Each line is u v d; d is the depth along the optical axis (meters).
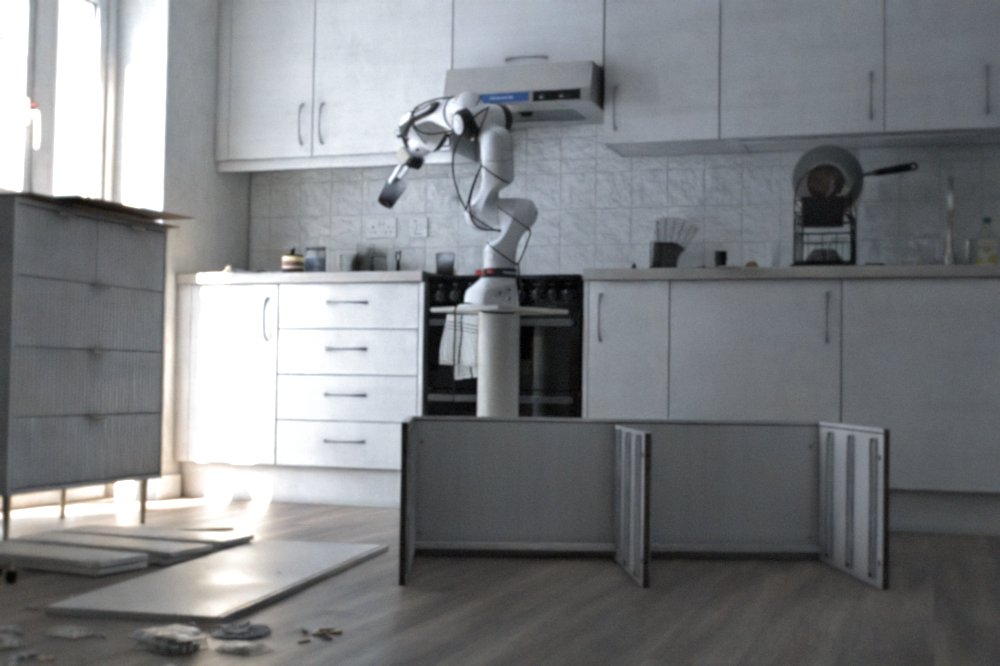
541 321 4.820
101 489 5.247
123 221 4.219
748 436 3.771
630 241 5.352
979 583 3.330
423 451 3.734
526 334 4.886
